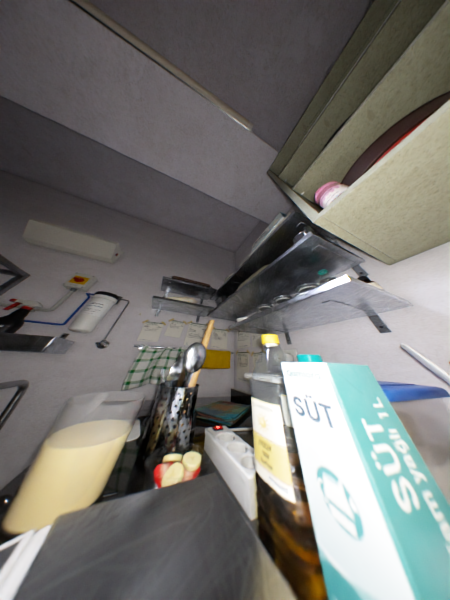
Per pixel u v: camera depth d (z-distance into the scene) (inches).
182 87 22.68
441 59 9.51
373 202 9.90
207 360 33.02
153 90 23.05
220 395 31.77
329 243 15.73
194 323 39.92
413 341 12.50
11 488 7.67
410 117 9.66
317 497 4.68
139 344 31.39
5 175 44.49
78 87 23.08
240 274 32.89
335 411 4.89
